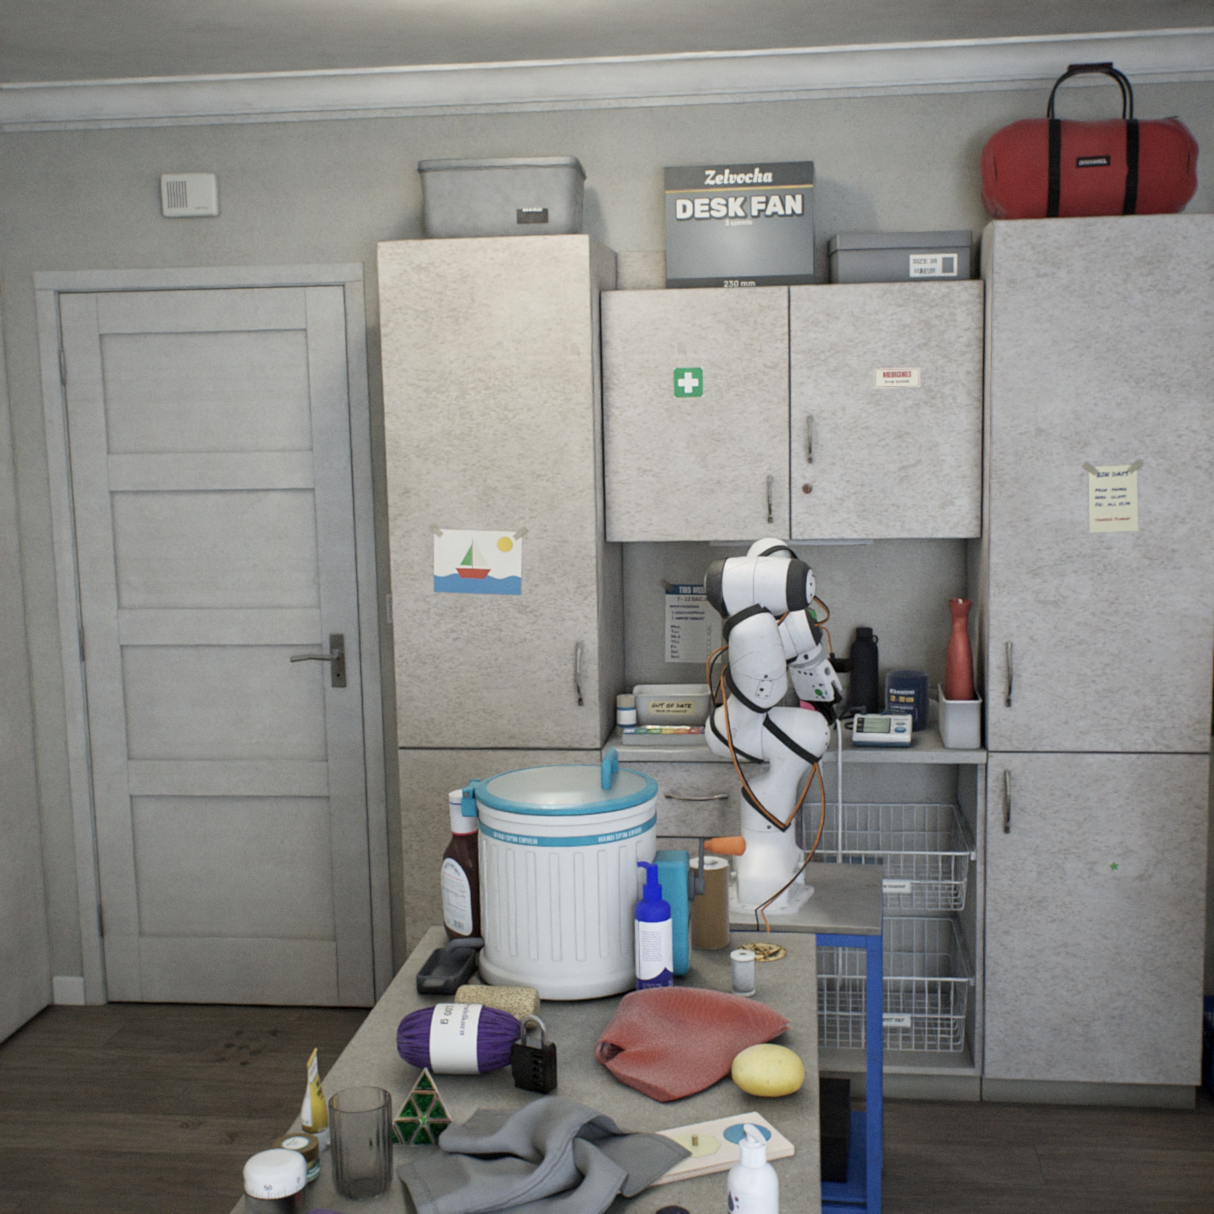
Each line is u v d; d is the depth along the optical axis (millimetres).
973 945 3890
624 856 2193
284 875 4573
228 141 4276
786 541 3928
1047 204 3691
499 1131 1714
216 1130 3852
